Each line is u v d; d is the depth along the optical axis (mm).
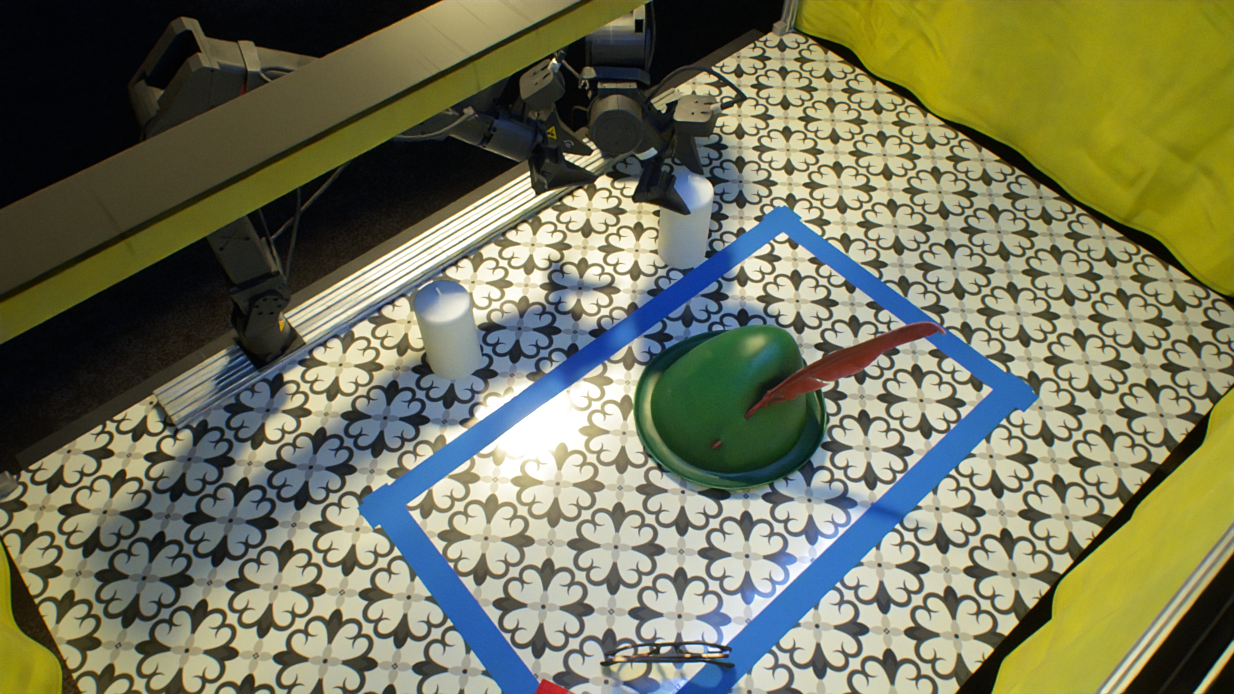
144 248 273
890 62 1510
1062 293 1273
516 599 1016
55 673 954
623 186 1390
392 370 1193
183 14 2794
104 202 273
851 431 1143
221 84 865
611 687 962
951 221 1351
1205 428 1961
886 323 1241
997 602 1017
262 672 969
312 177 299
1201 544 618
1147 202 1302
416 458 1118
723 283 1281
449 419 1151
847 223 1348
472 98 1027
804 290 1274
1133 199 1312
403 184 2376
